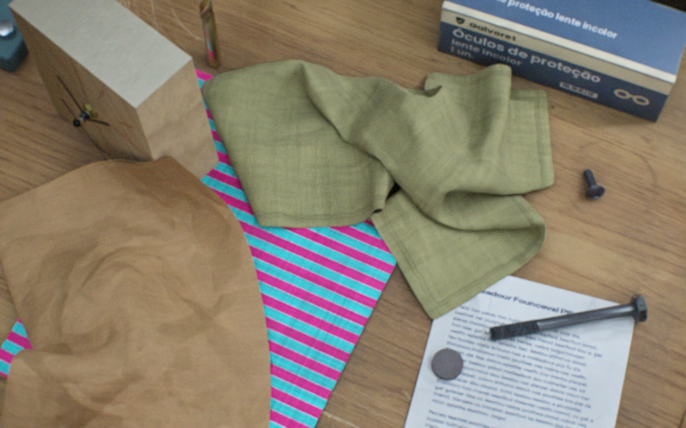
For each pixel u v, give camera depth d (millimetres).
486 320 713
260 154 750
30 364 652
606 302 719
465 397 691
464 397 691
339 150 761
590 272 730
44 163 765
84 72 659
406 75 797
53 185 747
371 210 723
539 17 757
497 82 765
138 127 660
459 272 726
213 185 755
